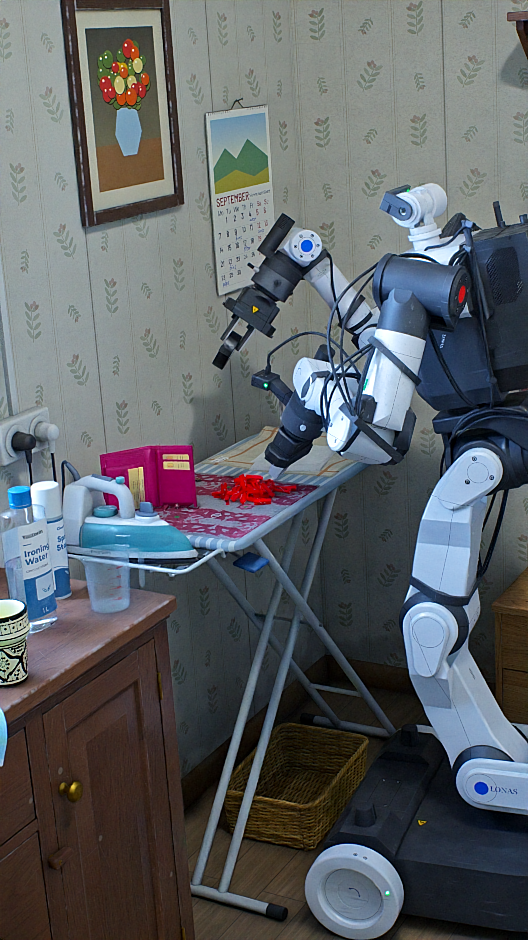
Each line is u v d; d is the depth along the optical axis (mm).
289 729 3720
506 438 2656
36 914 2142
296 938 2844
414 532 3741
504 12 3230
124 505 2595
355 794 3013
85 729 2224
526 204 3336
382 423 2411
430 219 2623
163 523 2578
